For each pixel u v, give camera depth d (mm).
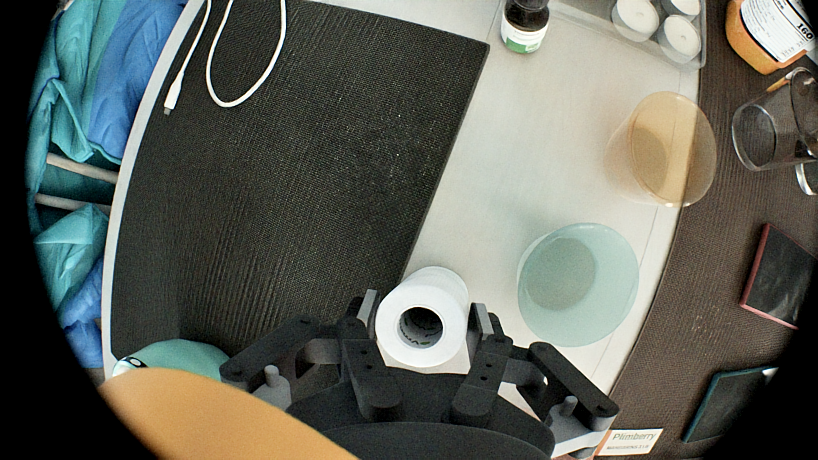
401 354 162
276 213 257
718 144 225
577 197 237
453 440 56
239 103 276
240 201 263
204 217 264
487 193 244
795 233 199
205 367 196
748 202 214
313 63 273
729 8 225
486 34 262
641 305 218
